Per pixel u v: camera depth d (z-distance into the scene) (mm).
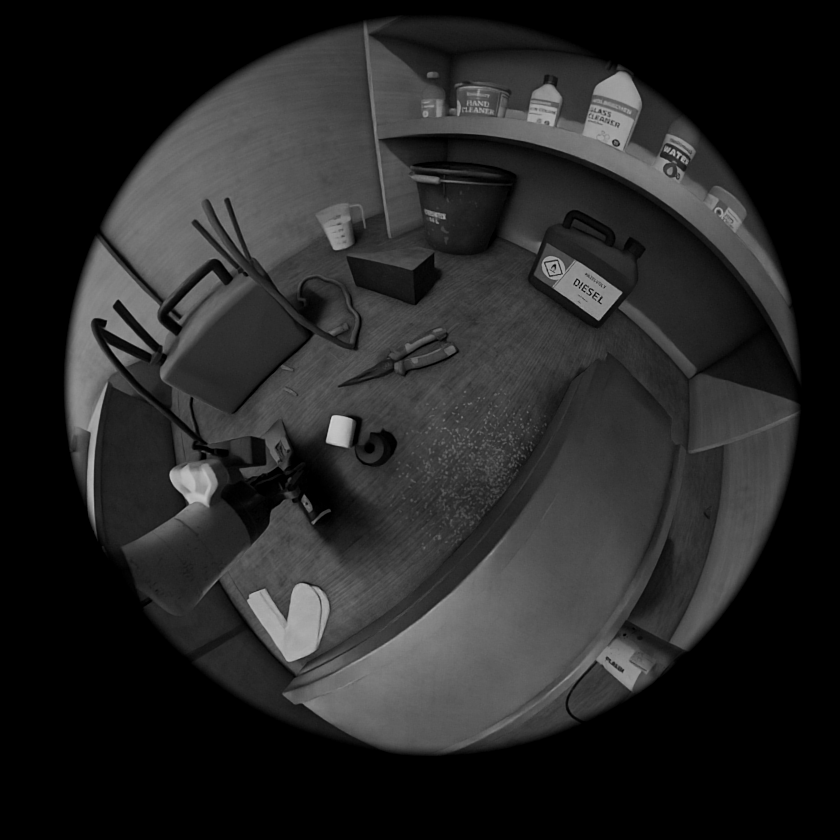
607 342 415
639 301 409
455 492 280
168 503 168
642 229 270
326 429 320
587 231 400
